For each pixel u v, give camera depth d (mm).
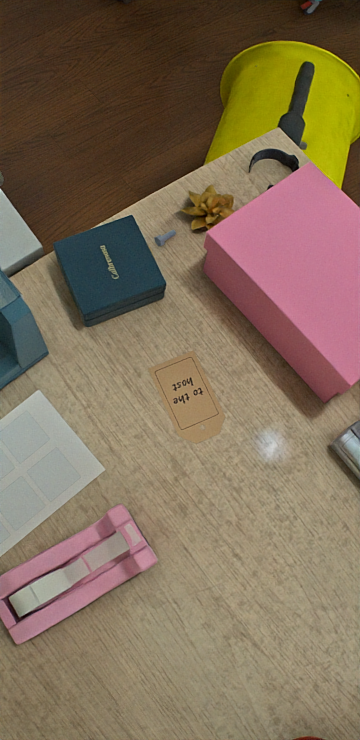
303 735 496
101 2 1743
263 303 554
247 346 607
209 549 544
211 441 575
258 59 1244
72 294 592
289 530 554
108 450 566
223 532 550
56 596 484
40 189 1501
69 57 1655
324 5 1814
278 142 691
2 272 487
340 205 573
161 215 647
